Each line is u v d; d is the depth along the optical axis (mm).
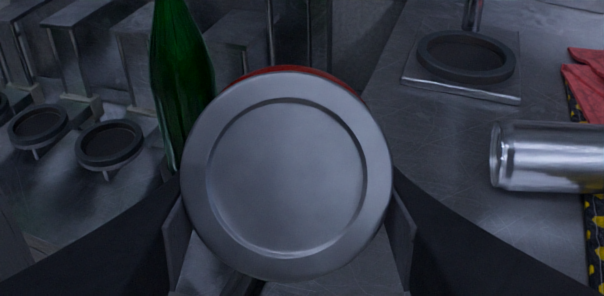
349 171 105
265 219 105
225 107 103
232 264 104
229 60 730
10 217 203
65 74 882
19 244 187
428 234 88
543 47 595
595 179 343
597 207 361
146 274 80
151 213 95
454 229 89
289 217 105
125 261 76
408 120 470
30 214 777
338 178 105
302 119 104
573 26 651
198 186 104
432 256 82
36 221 764
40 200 804
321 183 105
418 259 90
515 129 359
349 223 105
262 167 104
